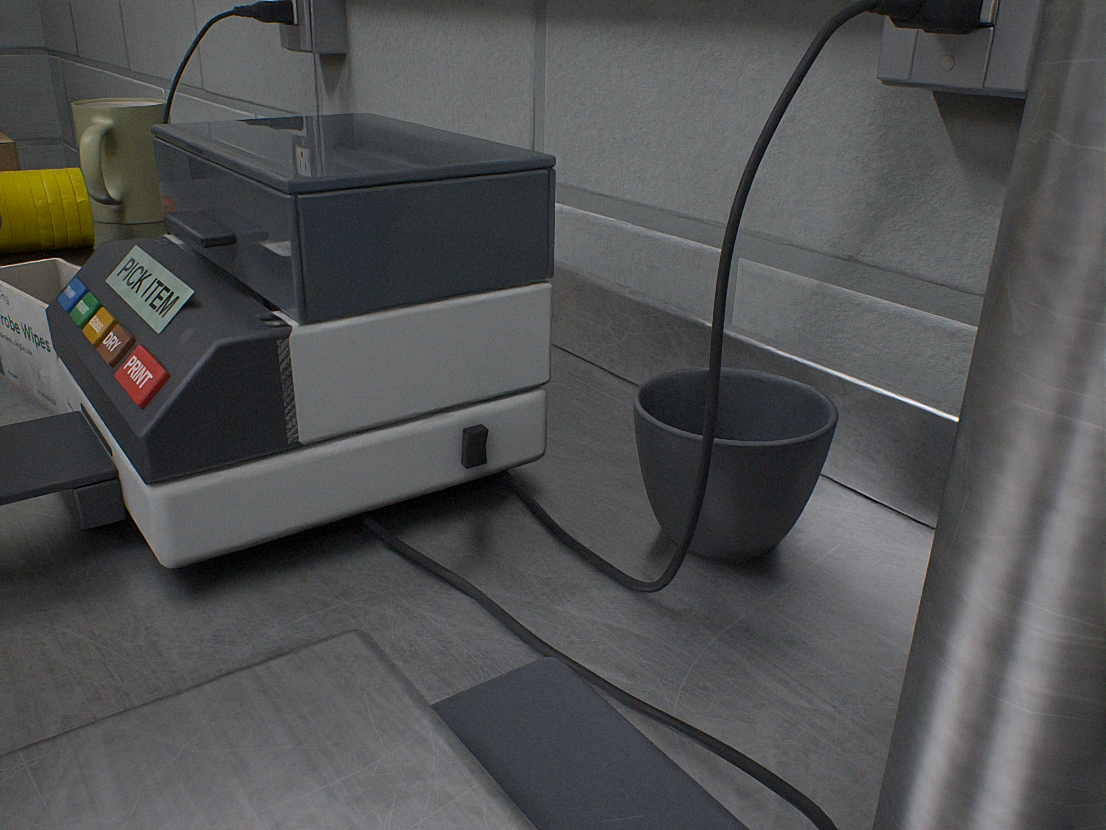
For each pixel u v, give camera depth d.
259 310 0.417
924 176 0.460
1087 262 0.099
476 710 0.264
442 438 0.459
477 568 0.424
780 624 0.391
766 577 0.423
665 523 0.433
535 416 0.489
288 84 1.077
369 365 0.422
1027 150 0.105
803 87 0.507
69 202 0.891
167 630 0.379
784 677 0.360
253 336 0.388
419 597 0.403
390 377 0.431
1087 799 0.121
